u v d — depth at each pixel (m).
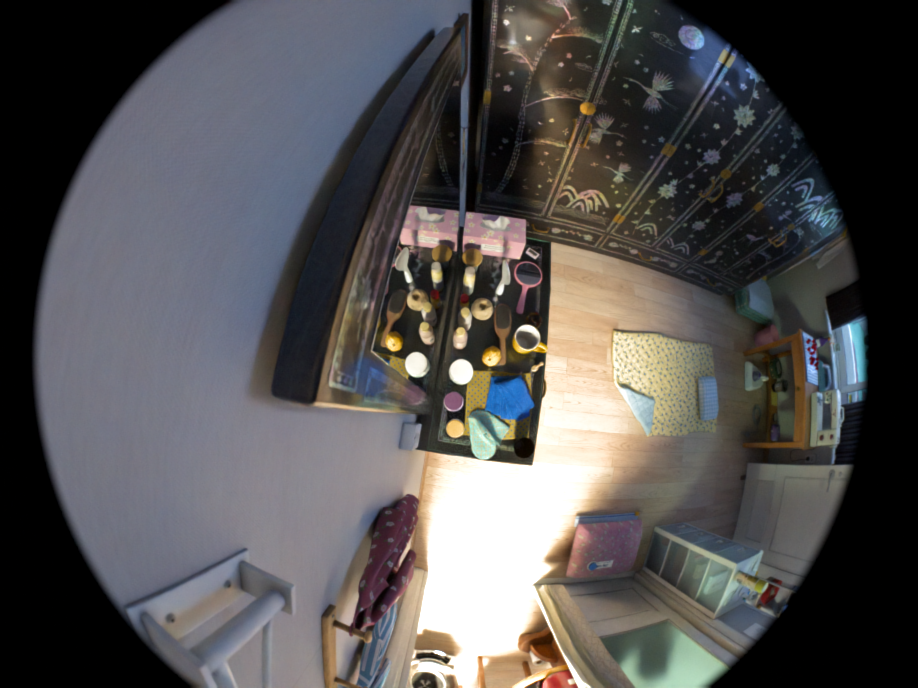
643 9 0.265
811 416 0.875
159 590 0.057
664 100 0.612
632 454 1.607
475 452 0.961
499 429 0.975
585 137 0.973
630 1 0.257
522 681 0.729
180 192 0.076
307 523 0.249
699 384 1.642
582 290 1.842
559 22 0.462
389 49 0.202
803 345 0.995
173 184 0.070
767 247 1.014
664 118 0.696
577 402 1.690
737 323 1.778
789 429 1.249
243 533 0.146
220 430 0.132
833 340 0.771
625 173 1.095
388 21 0.166
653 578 1.250
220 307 0.124
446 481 1.613
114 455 0.056
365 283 0.213
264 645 0.094
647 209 1.275
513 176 1.346
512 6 0.439
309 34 0.094
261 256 0.151
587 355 1.749
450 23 0.361
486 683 1.229
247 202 0.124
